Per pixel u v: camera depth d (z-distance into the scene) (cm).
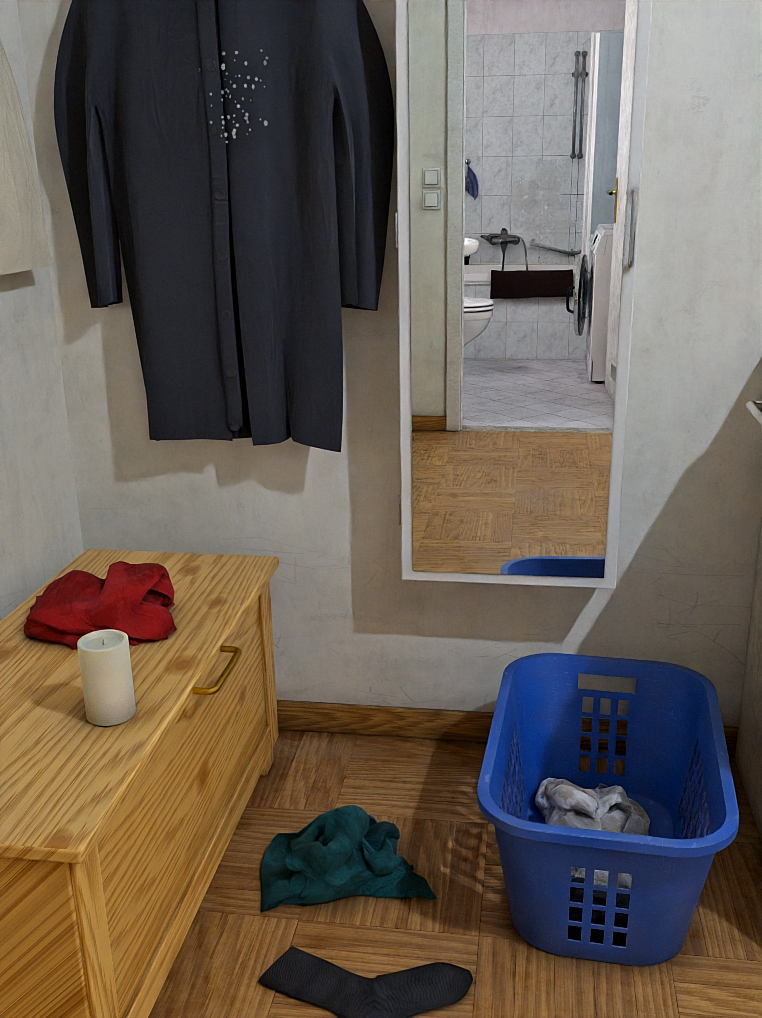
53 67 188.2
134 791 136.2
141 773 131.7
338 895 171.7
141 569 171.8
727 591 202.1
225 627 169.3
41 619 163.3
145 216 185.5
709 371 188.8
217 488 210.9
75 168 189.6
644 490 197.9
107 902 128.5
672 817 192.4
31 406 195.4
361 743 220.2
